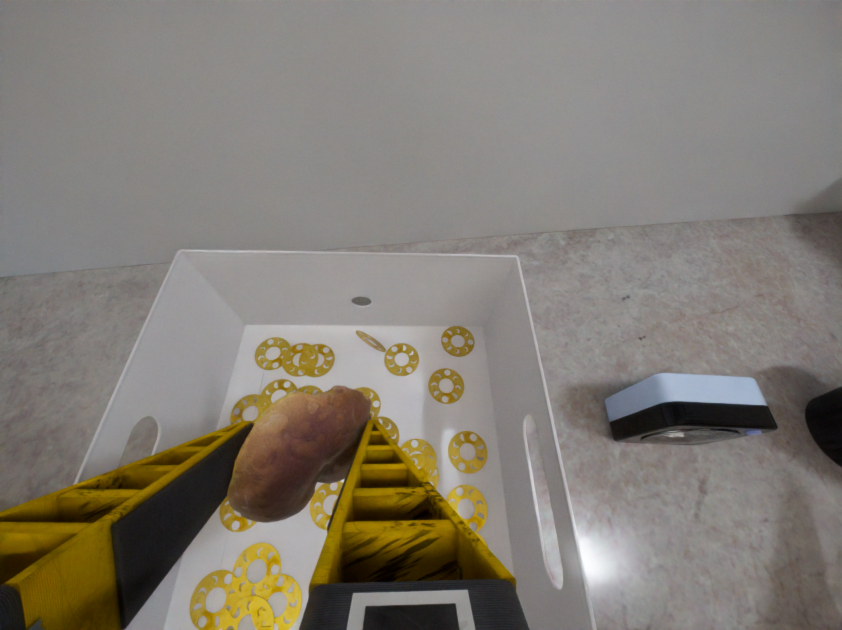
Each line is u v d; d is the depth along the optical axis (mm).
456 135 291
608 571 249
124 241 337
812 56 272
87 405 290
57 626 55
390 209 355
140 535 73
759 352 354
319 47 220
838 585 249
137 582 71
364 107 259
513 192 360
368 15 209
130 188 287
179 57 212
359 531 65
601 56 251
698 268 411
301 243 380
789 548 261
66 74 210
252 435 100
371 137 281
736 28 245
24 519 69
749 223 460
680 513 271
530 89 265
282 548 243
